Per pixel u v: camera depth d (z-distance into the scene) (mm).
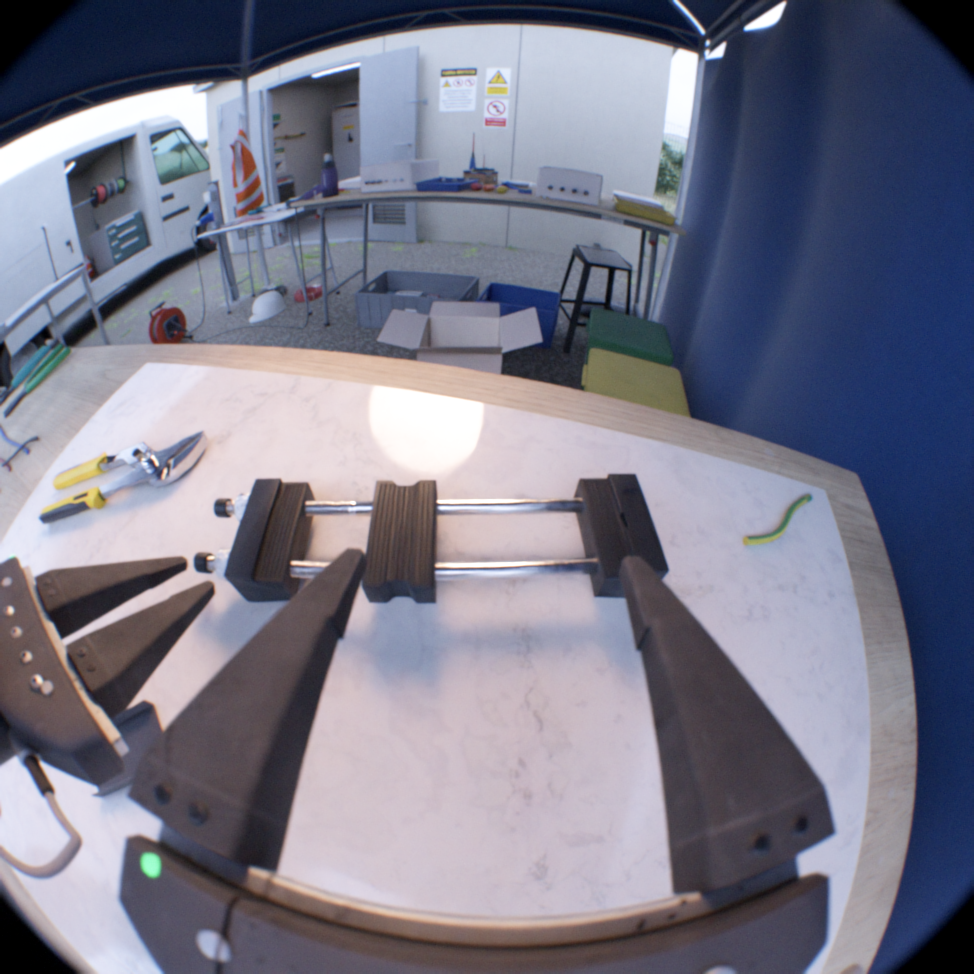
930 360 255
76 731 52
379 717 183
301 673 72
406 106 2269
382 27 1096
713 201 1164
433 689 196
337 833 135
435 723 183
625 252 3075
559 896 116
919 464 296
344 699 187
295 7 726
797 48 242
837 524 282
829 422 508
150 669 106
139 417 339
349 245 3397
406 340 1371
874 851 74
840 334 460
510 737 180
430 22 1071
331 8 826
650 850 131
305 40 1090
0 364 1409
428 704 190
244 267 3198
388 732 178
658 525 275
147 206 2575
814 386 555
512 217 3098
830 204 419
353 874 119
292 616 86
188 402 355
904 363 309
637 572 103
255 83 2025
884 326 339
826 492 310
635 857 129
